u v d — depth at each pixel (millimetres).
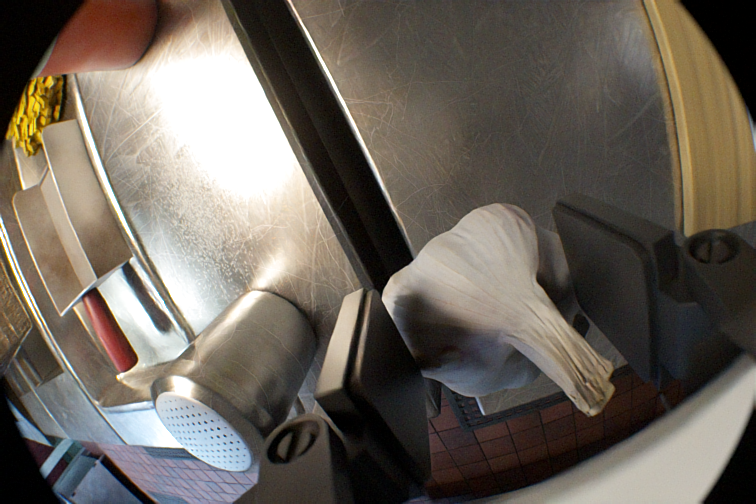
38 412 537
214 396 138
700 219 157
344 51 169
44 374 506
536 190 185
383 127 184
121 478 2970
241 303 208
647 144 159
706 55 113
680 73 125
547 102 164
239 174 196
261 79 172
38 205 288
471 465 1602
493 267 83
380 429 54
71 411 420
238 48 164
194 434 148
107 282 333
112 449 2552
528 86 162
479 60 161
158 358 365
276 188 196
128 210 219
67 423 464
